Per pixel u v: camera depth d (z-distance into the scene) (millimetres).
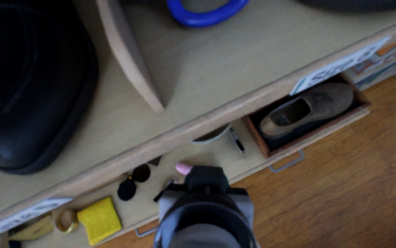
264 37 123
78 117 110
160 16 148
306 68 109
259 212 1124
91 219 477
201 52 126
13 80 92
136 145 108
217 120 112
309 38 117
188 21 127
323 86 474
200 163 505
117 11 105
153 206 481
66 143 105
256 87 110
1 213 105
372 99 1267
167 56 130
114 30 74
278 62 114
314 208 1081
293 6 130
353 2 106
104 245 1189
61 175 108
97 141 113
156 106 105
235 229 113
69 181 106
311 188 1125
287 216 1090
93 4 171
